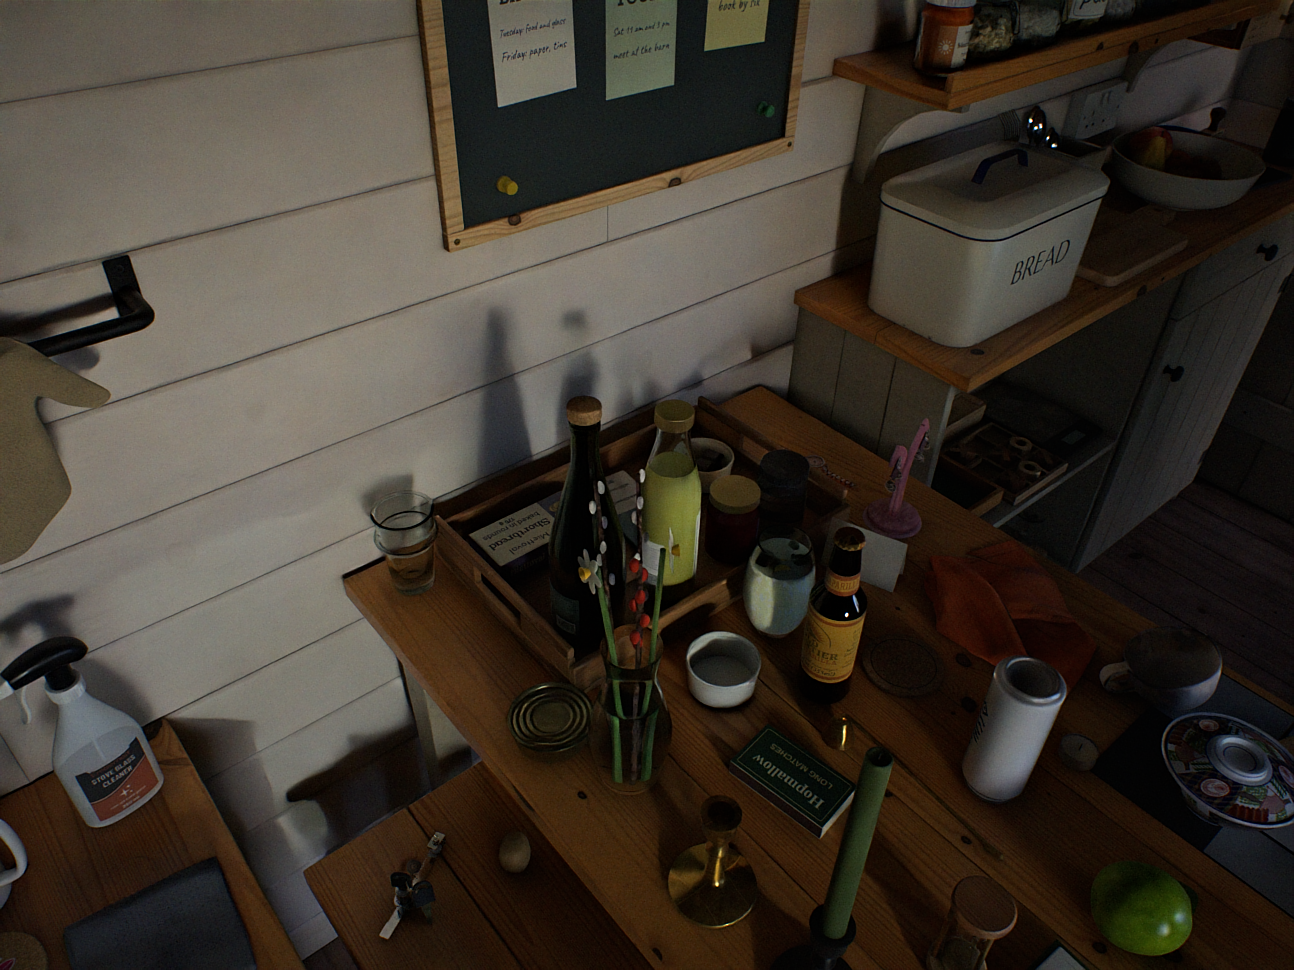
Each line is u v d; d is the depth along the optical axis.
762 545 1.142
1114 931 0.860
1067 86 1.812
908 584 1.260
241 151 0.914
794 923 0.902
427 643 1.161
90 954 0.943
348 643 1.318
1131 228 1.750
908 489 1.416
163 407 0.986
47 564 0.989
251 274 0.978
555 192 1.161
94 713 0.995
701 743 1.058
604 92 1.135
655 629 0.895
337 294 1.051
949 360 1.412
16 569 0.974
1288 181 2.007
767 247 1.480
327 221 1.003
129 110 0.837
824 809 0.974
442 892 1.233
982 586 1.211
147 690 1.145
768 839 0.969
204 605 1.139
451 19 0.973
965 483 1.888
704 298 1.445
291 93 0.917
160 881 1.000
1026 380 2.164
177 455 1.023
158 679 1.147
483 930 1.196
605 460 1.399
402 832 1.297
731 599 1.220
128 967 0.936
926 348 1.437
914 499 1.398
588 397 0.996
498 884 1.243
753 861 0.950
